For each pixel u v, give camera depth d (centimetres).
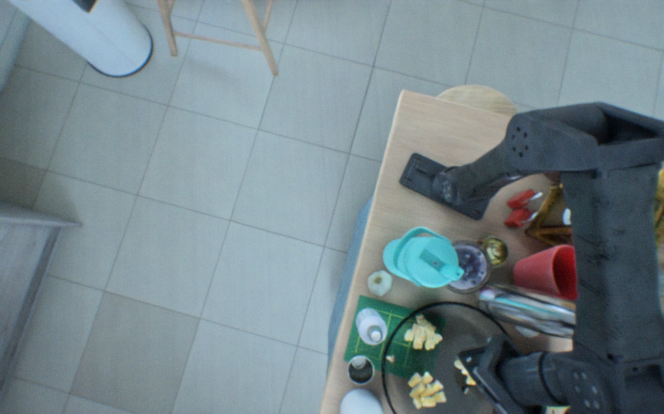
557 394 41.2
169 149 169.4
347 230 164.6
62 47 175.8
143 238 164.2
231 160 168.7
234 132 170.4
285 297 160.8
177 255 163.2
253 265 162.6
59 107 172.0
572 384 36.3
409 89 173.1
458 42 176.1
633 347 31.3
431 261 50.7
